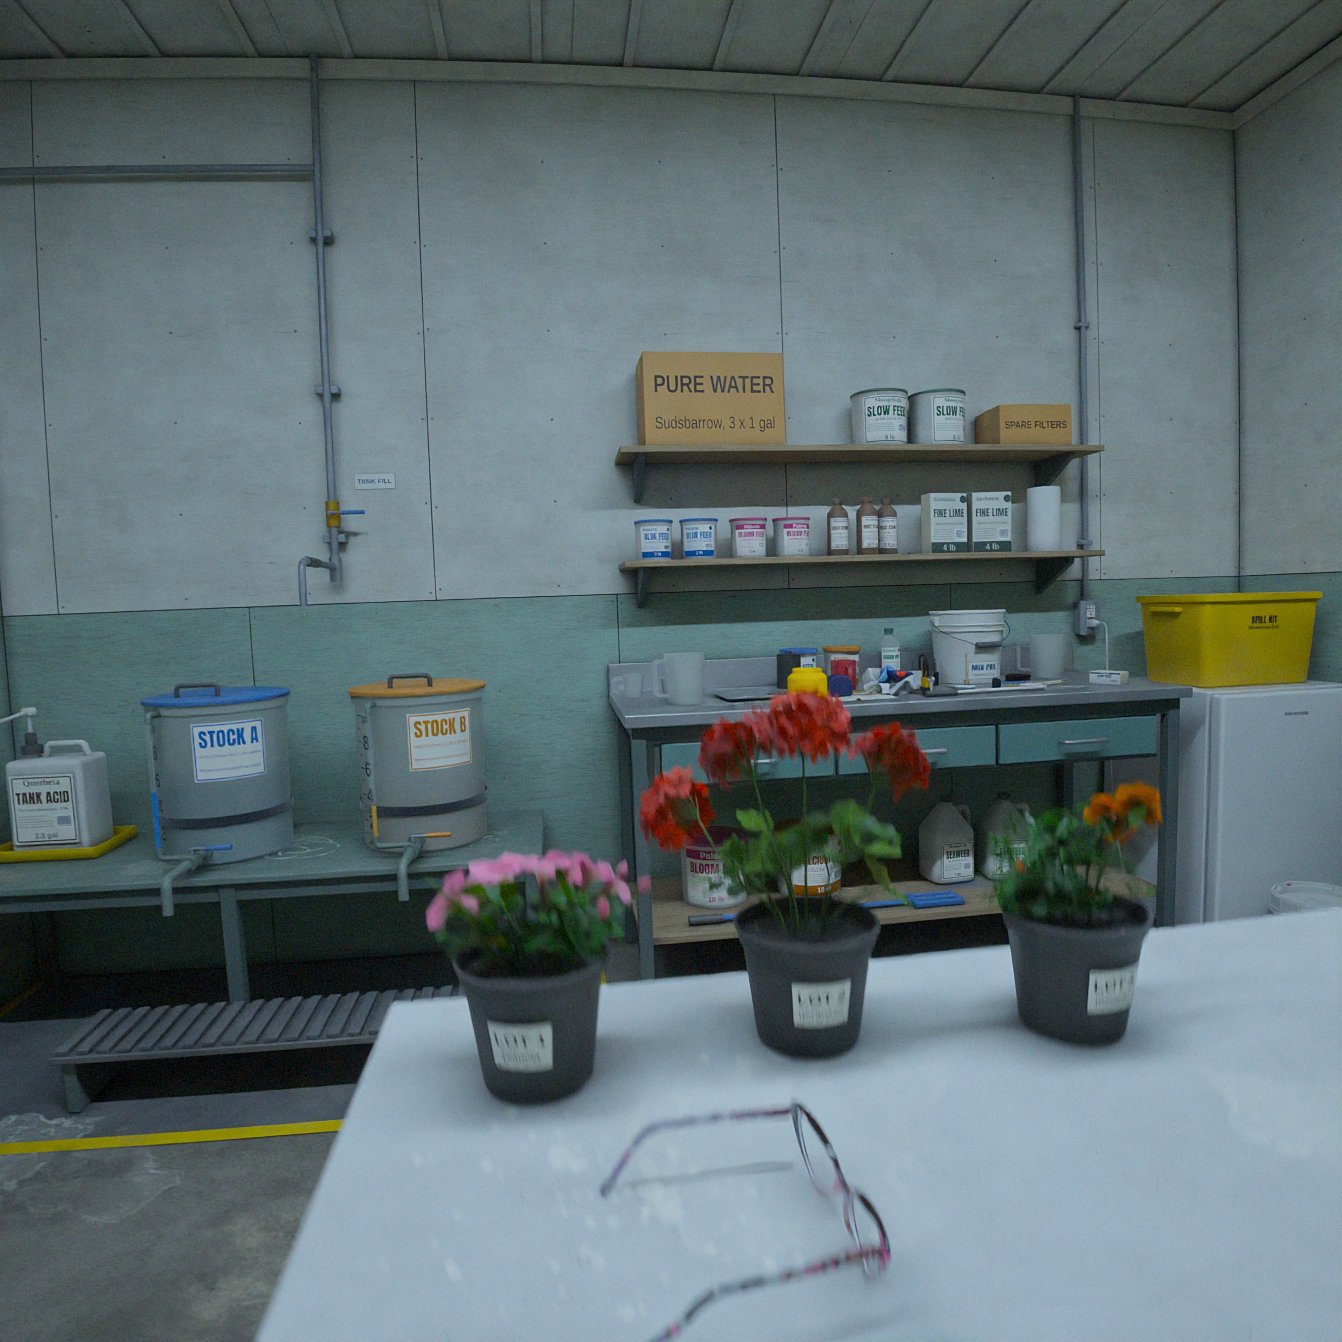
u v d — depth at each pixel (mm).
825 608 3011
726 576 2955
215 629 2742
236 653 2756
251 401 2706
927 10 2517
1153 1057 630
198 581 2724
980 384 3028
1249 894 2604
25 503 2634
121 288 2626
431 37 2591
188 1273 1462
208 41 2536
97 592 2684
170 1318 1360
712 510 2932
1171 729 2556
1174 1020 684
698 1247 461
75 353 2622
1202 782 2637
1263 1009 692
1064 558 2925
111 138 2587
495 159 2751
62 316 2608
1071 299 3052
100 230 2604
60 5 2318
